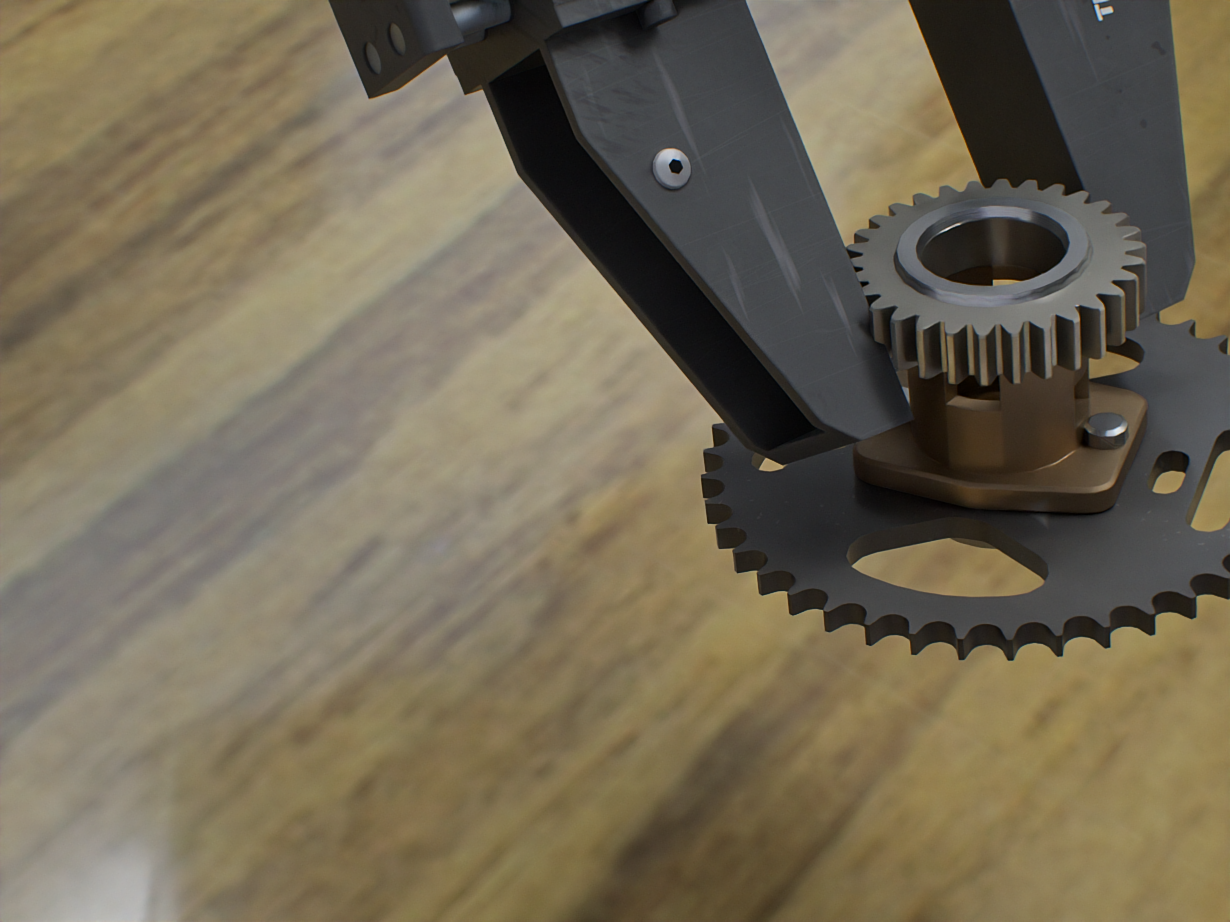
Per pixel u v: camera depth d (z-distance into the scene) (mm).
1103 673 584
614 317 629
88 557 563
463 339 618
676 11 427
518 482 593
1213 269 669
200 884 519
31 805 524
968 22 469
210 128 649
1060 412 448
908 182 673
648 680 565
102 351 599
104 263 616
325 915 519
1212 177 691
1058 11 463
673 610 578
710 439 610
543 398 610
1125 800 564
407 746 546
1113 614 431
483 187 650
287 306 616
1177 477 624
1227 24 731
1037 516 450
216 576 565
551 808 541
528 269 635
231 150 645
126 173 635
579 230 445
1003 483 450
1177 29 727
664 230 427
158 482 579
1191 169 692
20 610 553
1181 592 432
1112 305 433
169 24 669
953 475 453
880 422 437
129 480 578
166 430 588
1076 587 435
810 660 575
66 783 528
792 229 436
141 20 669
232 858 523
